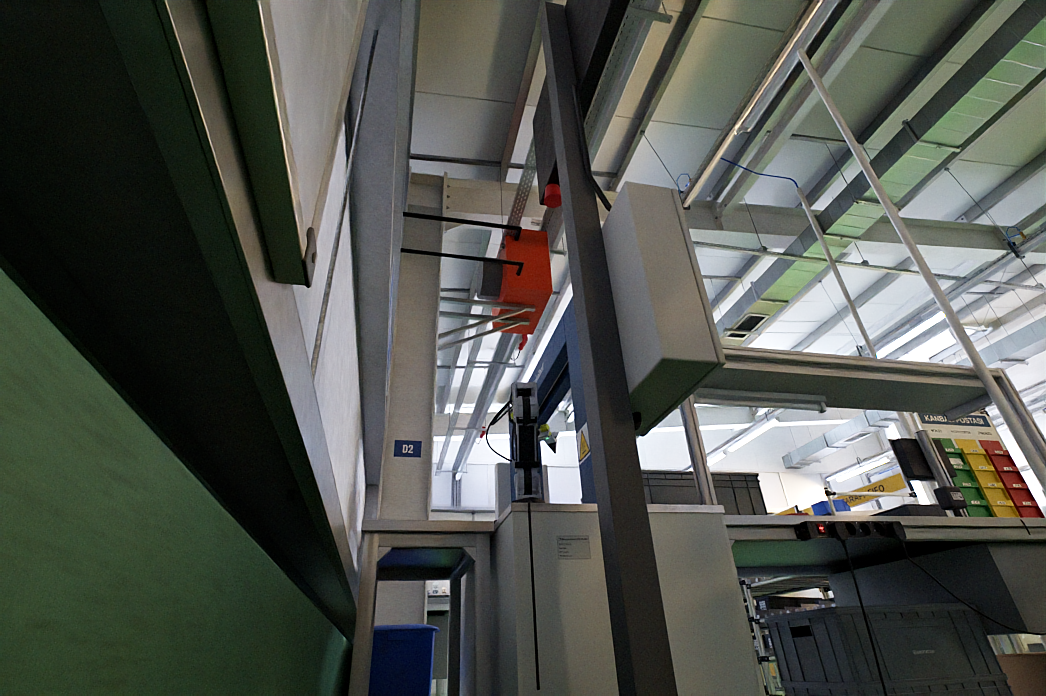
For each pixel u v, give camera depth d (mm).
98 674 248
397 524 1497
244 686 523
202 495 363
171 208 334
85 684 237
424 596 3387
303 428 506
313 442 575
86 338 410
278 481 807
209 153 228
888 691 1671
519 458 1733
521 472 1711
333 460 2209
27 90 265
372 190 2073
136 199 327
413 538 1511
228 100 240
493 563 1572
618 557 1019
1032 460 2006
